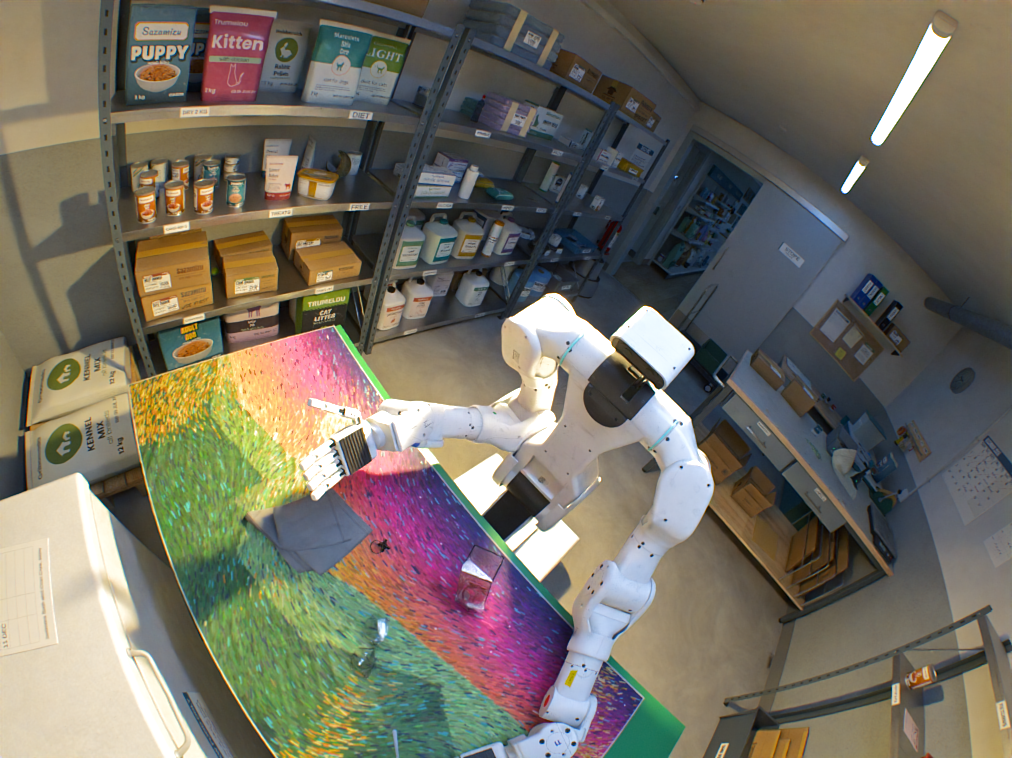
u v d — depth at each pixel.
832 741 0.786
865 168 1.571
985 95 0.345
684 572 1.960
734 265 3.578
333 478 0.630
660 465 0.677
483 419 0.901
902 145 0.966
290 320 2.004
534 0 1.478
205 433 0.757
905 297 2.355
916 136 0.812
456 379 2.389
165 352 1.323
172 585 0.811
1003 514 0.764
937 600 0.871
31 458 0.751
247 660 0.483
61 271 0.901
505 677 0.657
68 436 0.867
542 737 0.484
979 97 0.370
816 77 1.078
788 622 1.830
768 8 0.827
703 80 2.395
